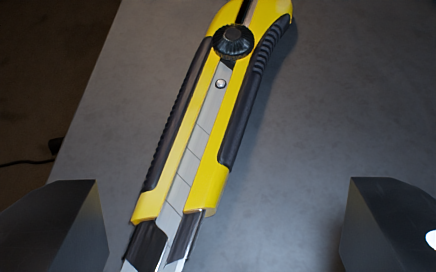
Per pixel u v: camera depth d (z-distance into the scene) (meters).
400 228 0.081
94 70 0.236
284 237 0.182
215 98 0.205
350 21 0.238
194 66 0.211
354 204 0.097
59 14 1.532
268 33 0.218
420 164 0.193
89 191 0.096
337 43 0.231
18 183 1.208
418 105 0.208
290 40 0.235
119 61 0.237
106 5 1.535
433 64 0.219
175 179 0.185
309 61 0.227
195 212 0.176
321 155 0.199
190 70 0.211
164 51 0.238
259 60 0.211
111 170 0.204
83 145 0.212
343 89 0.216
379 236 0.081
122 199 0.196
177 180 0.185
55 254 0.076
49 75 1.395
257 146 0.204
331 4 0.246
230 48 0.207
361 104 0.211
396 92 0.213
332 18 0.240
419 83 0.214
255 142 0.205
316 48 0.231
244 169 0.199
